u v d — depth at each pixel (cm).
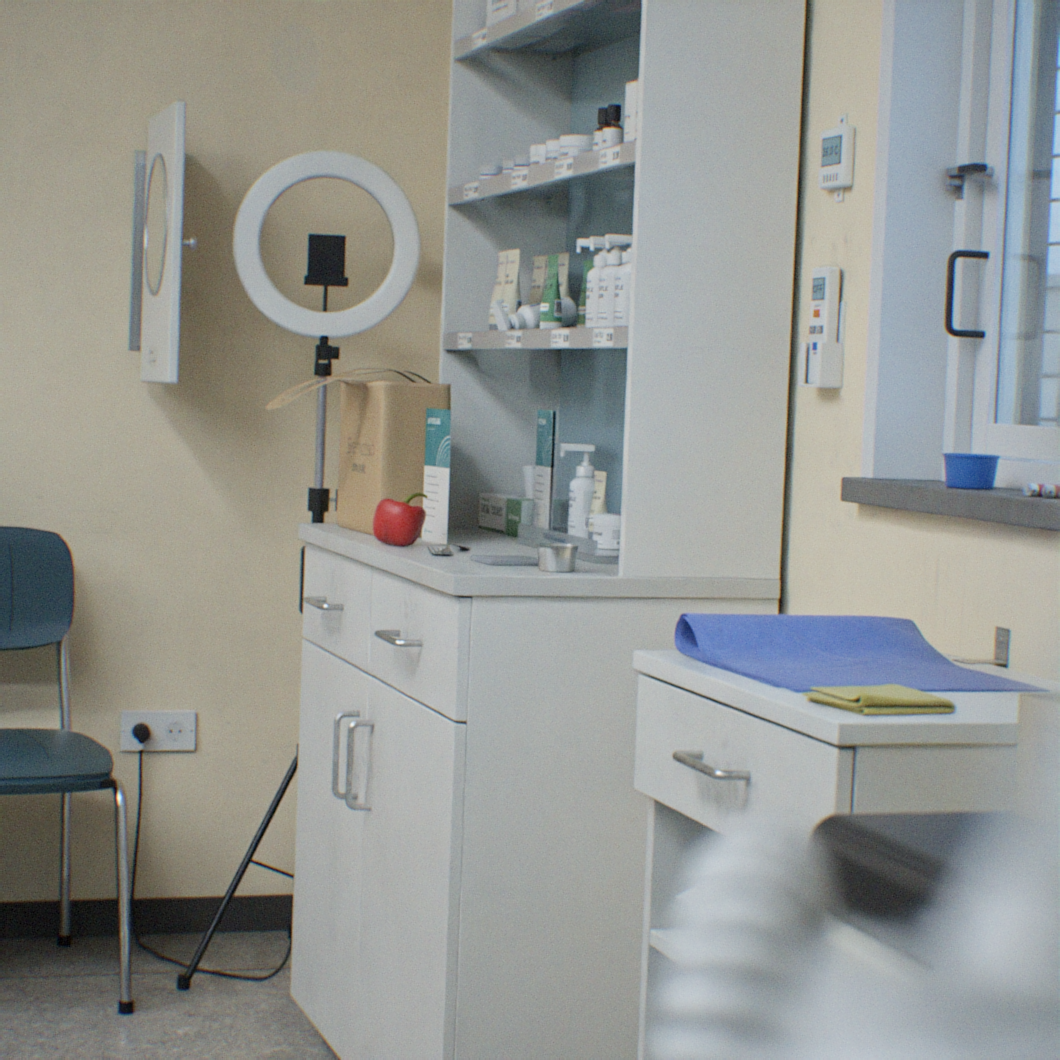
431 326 494.7
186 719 484.0
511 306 394.6
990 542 273.0
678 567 322.8
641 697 266.2
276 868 454.7
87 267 473.0
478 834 317.0
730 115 320.5
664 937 264.4
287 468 487.8
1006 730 220.4
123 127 473.2
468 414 414.5
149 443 479.1
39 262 470.2
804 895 41.5
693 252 320.3
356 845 367.8
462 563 332.9
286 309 450.5
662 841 267.9
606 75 398.2
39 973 450.3
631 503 320.2
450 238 411.4
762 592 326.0
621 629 321.0
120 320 475.7
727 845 42.2
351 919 370.1
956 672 254.9
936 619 285.5
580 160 341.3
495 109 412.1
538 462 387.7
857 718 218.1
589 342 335.9
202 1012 427.5
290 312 450.7
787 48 322.3
